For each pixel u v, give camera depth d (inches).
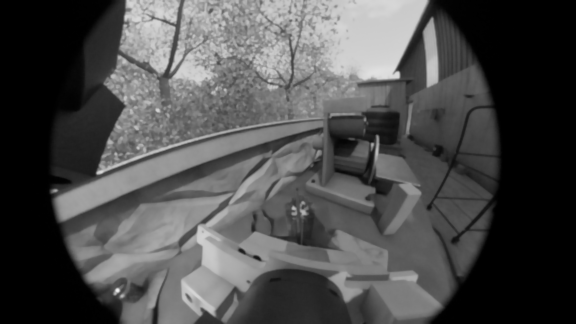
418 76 82.60
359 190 11.75
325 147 12.18
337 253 2.37
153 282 3.66
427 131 77.74
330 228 9.56
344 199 11.56
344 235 8.10
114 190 3.36
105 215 2.85
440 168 39.42
